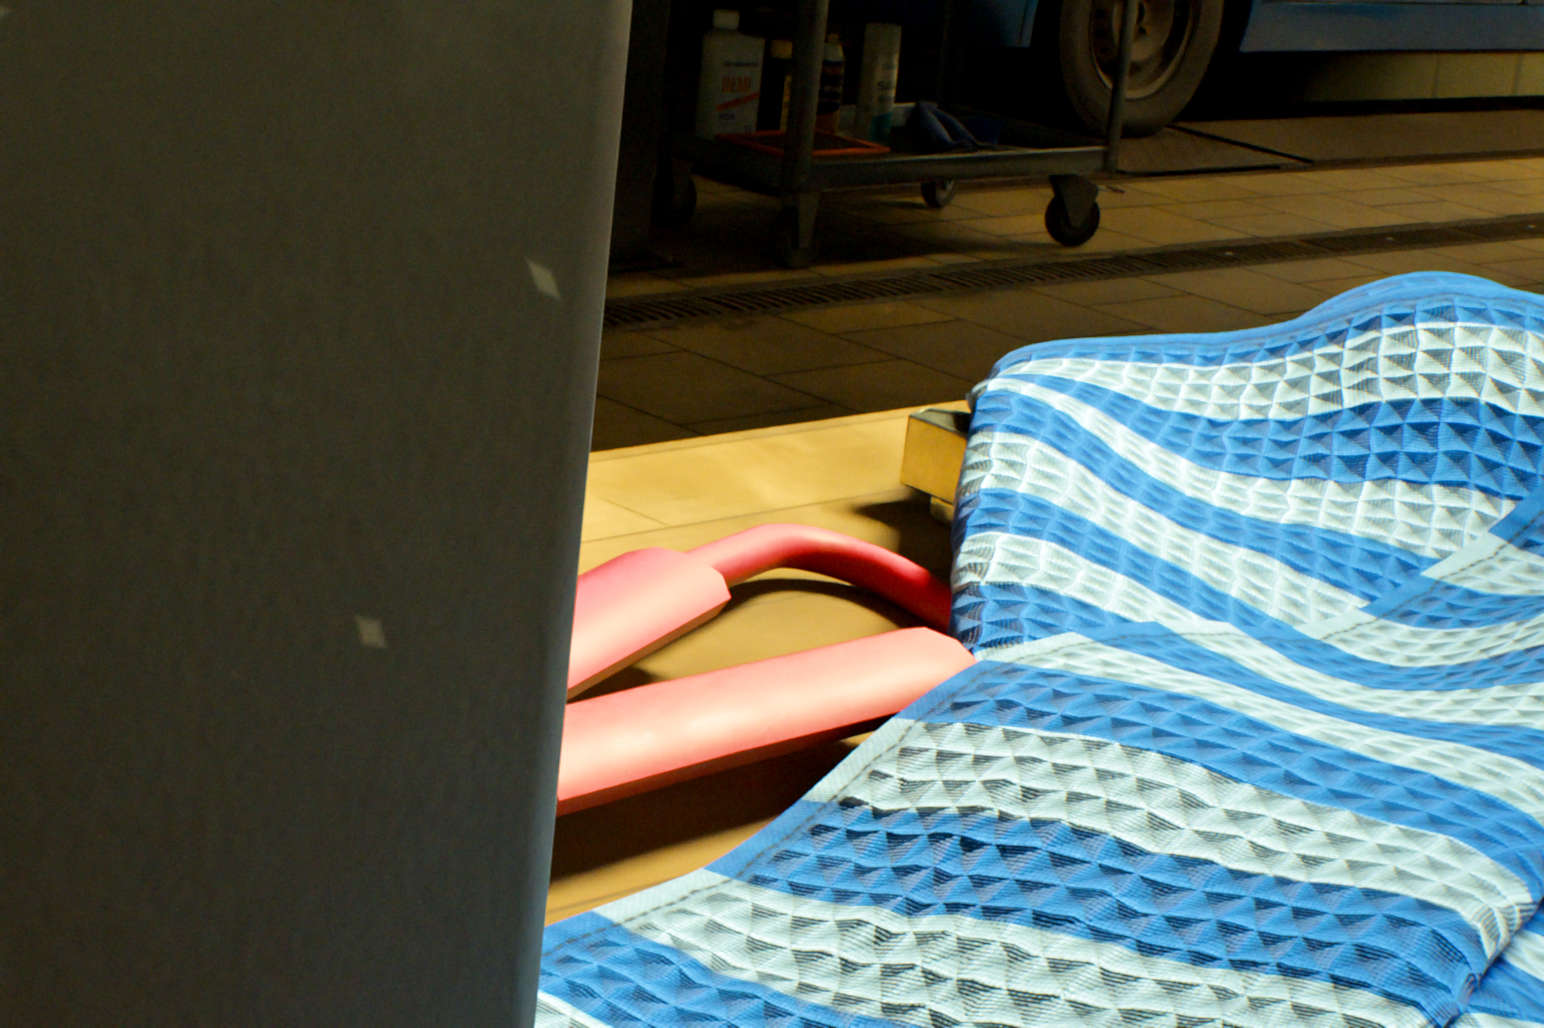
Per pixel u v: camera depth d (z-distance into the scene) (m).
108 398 0.126
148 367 0.127
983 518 0.521
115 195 0.123
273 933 0.142
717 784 0.449
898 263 4.814
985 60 7.456
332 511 0.136
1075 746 0.410
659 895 0.402
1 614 0.126
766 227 5.006
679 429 3.714
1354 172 6.193
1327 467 0.583
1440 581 0.543
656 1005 0.370
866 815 0.414
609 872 0.415
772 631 0.519
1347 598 0.540
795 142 4.547
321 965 0.145
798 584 0.545
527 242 0.139
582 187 0.140
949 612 0.517
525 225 0.139
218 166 0.126
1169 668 0.453
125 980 0.137
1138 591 0.504
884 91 5.025
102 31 0.120
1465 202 5.969
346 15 0.128
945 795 0.410
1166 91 6.274
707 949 0.386
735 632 0.517
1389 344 0.600
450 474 0.140
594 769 0.405
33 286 0.122
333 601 0.138
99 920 0.135
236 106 0.125
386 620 0.141
